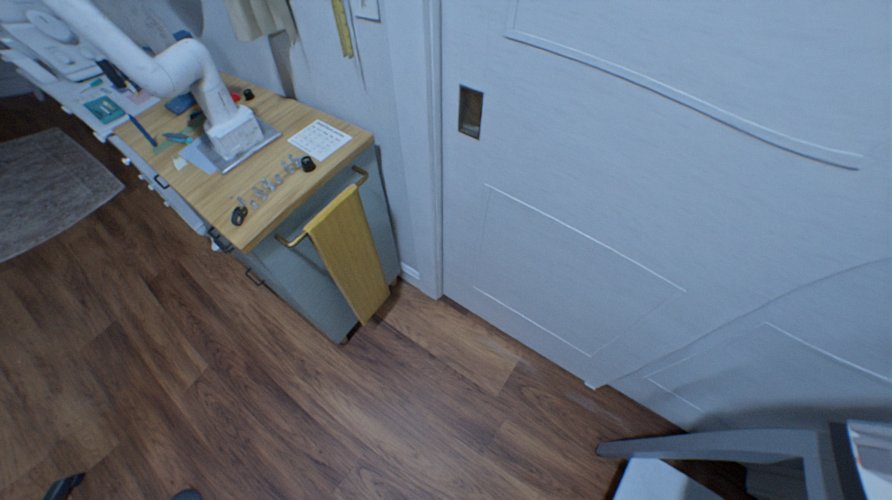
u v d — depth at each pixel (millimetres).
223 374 1317
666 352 832
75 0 444
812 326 540
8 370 1308
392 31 562
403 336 1421
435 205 962
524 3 434
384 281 1224
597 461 1138
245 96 938
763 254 473
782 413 756
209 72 641
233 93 932
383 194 1043
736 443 538
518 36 479
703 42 338
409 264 1429
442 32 553
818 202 376
